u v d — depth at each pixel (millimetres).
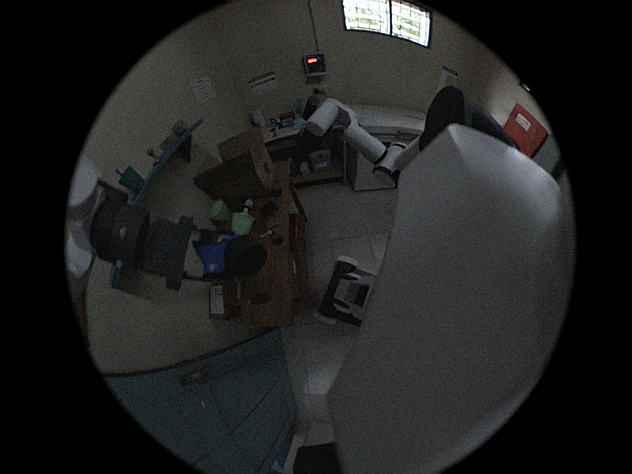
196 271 534
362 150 344
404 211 72
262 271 589
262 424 363
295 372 991
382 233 1393
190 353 338
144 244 90
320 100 1065
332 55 568
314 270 1347
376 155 337
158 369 131
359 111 951
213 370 347
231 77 589
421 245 53
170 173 371
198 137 502
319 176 1566
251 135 598
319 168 1546
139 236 80
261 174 626
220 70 417
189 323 405
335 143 1590
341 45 455
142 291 221
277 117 1197
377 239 1377
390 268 64
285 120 1099
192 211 539
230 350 508
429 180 61
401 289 52
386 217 1453
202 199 613
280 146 1085
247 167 523
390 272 63
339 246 1403
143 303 212
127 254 62
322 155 1370
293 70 701
